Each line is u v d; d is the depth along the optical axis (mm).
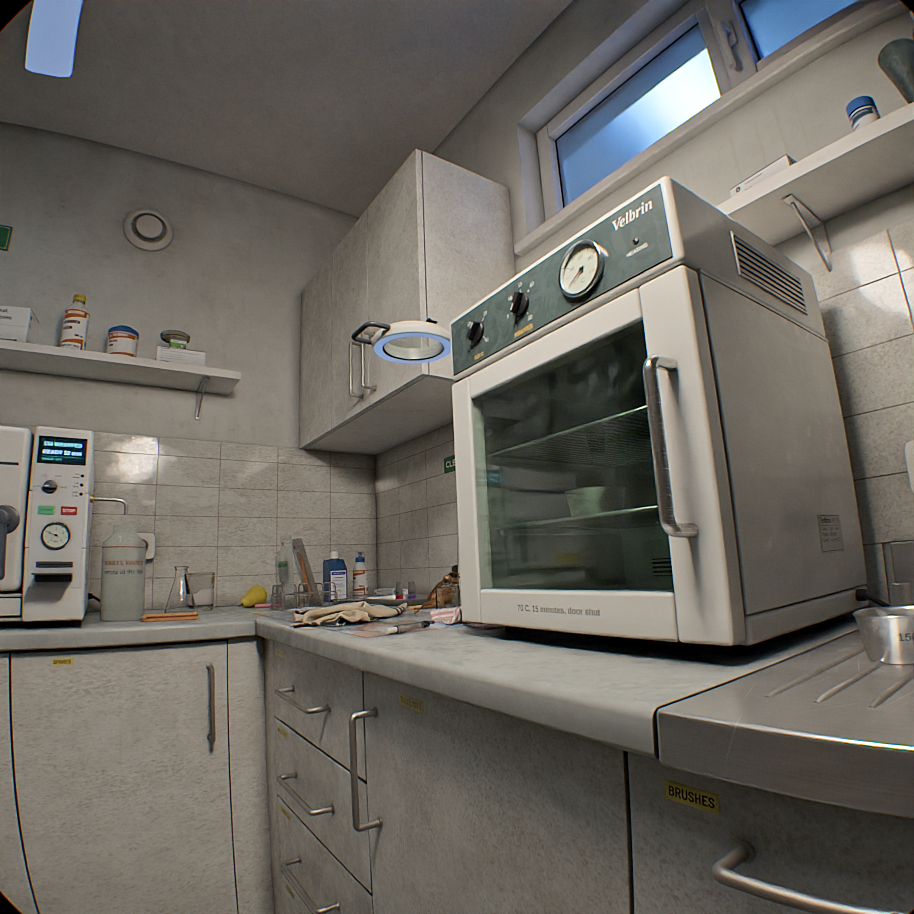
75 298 1560
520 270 1516
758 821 325
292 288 2122
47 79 1451
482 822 558
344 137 1891
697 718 346
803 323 728
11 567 1008
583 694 434
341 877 848
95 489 1606
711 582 503
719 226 623
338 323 1769
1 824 886
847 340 810
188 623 1172
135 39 1387
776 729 304
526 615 711
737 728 322
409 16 1430
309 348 1998
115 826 1015
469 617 815
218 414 1875
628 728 390
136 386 1733
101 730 1042
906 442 734
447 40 1518
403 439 1946
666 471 505
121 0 1246
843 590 657
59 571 1059
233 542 1822
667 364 540
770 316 659
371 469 2172
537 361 728
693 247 572
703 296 567
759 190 788
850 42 794
